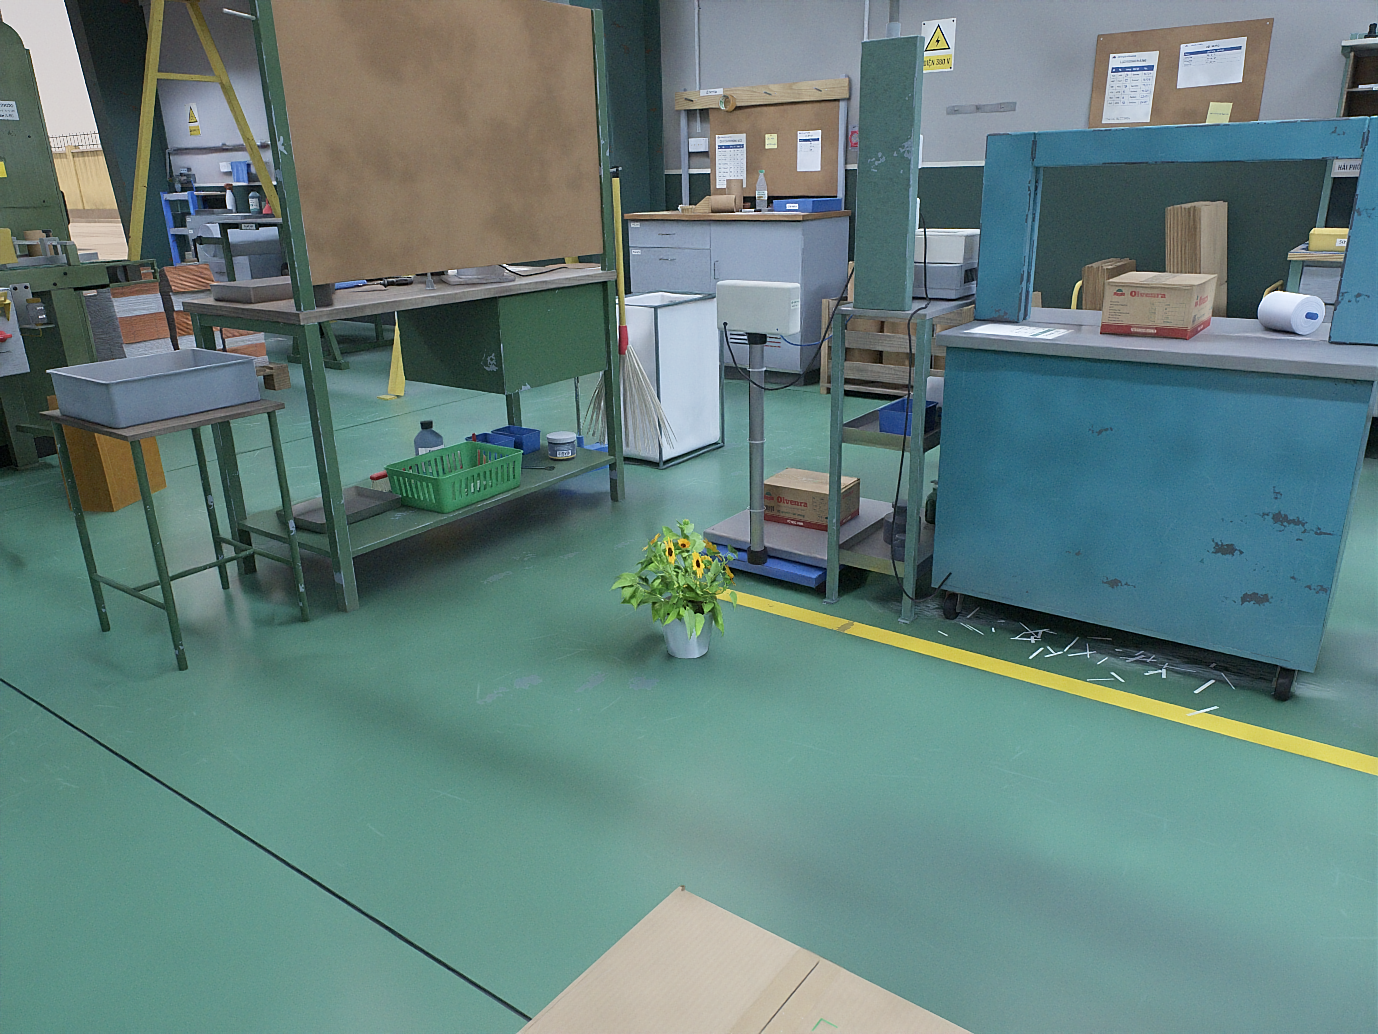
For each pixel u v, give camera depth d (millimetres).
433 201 2724
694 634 2380
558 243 3140
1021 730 2072
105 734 2140
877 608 2668
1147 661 2343
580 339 3313
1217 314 4359
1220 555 2136
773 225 5244
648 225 5723
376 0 2478
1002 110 4926
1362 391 1902
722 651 2448
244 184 8902
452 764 1999
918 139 2250
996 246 2450
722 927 1021
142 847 1769
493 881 1662
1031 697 2200
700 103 5844
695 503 3562
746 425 4657
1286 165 4305
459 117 2745
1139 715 2118
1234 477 2077
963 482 2440
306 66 2359
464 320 3094
